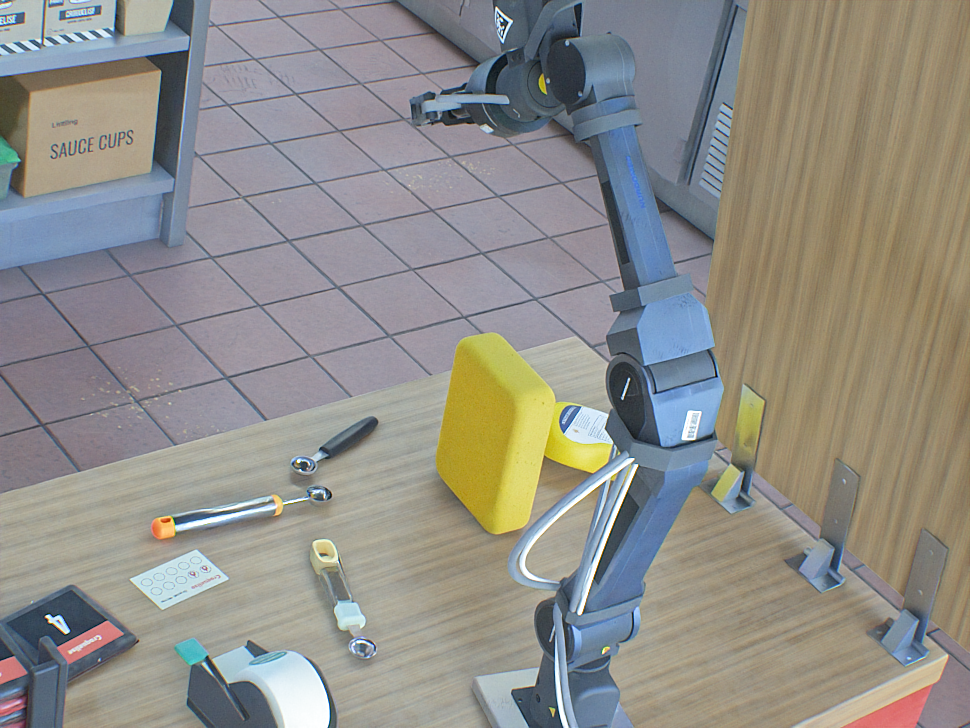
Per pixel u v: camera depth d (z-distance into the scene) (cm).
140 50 391.2
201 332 400.2
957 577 203.8
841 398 209.0
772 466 223.7
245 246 430.6
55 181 399.8
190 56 399.2
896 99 186.0
